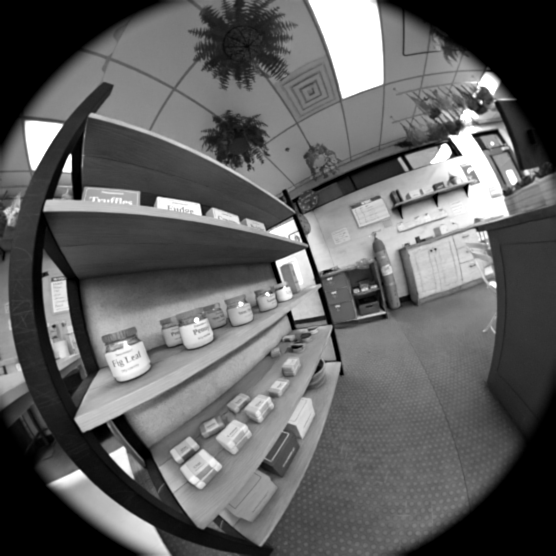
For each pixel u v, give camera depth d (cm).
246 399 47.1
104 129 11.2
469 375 34.4
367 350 124.9
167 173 36.9
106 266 27.8
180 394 42.0
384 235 196.8
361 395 75.7
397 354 96.4
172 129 80.5
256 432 31.9
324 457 42.2
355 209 213.5
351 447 42.4
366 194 198.7
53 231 8.3
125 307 36.6
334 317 206.7
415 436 29.9
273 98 80.0
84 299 24.9
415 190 141.3
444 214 130.5
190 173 41.8
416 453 22.1
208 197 59.9
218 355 26.8
